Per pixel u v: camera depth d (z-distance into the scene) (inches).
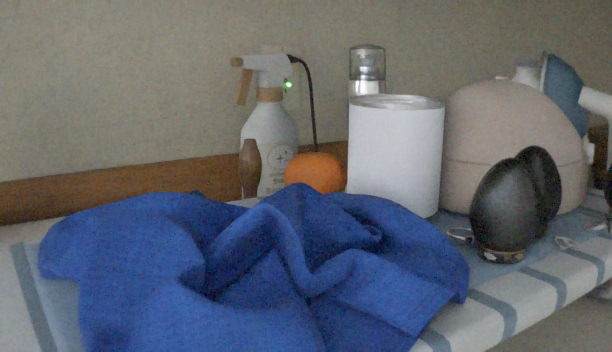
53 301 12.12
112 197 29.04
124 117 29.24
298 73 34.45
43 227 25.28
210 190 32.27
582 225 17.87
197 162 31.40
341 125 37.46
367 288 11.85
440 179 19.29
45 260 14.00
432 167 17.51
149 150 30.49
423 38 39.76
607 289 20.27
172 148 31.24
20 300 12.18
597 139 33.60
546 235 16.98
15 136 26.09
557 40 49.48
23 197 26.24
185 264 11.61
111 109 28.73
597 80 55.43
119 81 28.61
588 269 14.53
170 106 30.58
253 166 23.22
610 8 54.61
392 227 15.07
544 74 28.77
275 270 12.65
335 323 11.60
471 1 41.73
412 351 10.73
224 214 15.90
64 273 12.42
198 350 9.67
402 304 11.36
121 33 28.01
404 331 11.21
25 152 26.58
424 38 39.81
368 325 11.53
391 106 16.60
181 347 9.82
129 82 28.93
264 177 29.19
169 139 31.01
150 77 29.53
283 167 29.85
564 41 50.21
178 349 9.81
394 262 13.71
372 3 36.52
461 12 41.36
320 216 14.60
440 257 13.71
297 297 11.90
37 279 13.25
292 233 12.34
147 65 29.26
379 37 37.51
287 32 33.54
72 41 26.64
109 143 29.10
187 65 30.55
